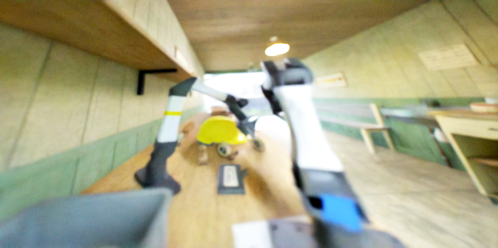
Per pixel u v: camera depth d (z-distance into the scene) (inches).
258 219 8.67
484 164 34.31
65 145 11.58
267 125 130.24
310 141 8.11
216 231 8.03
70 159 11.66
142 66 21.09
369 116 70.62
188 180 13.25
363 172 47.48
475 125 32.51
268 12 50.92
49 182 10.29
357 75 76.81
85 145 13.04
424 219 29.54
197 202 10.37
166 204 7.45
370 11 53.70
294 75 9.87
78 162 12.50
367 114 71.49
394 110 52.89
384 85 64.79
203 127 24.02
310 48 94.21
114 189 12.46
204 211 9.50
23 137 9.18
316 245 6.78
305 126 8.50
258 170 14.38
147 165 13.22
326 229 6.31
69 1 7.20
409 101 56.78
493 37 38.55
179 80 38.11
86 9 7.87
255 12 50.51
